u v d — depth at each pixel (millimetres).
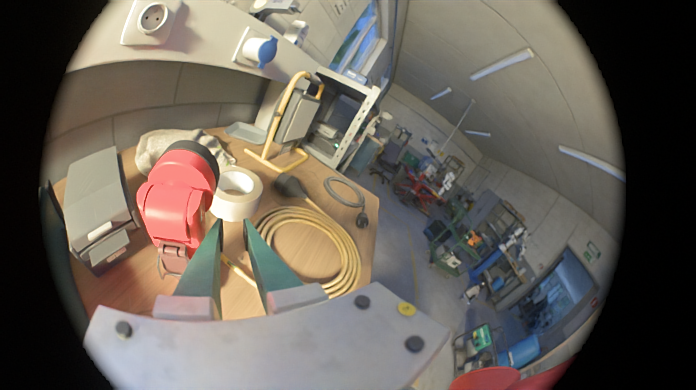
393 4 862
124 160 172
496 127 2456
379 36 1477
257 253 89
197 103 367
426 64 2469
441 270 2146
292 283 69
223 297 164
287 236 314
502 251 2055
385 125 5988
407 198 3566
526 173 2532
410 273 1775
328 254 328
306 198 399
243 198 265
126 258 94
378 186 3712
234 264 208
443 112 4638
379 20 1137
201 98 369
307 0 372
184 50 129
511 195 2987
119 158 110
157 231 61
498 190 3624
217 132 482
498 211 3228
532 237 1803
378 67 2104
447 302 1571
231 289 180
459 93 2616
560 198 1212
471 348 812
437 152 5726
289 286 67
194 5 74
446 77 2410
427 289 1649
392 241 2171
